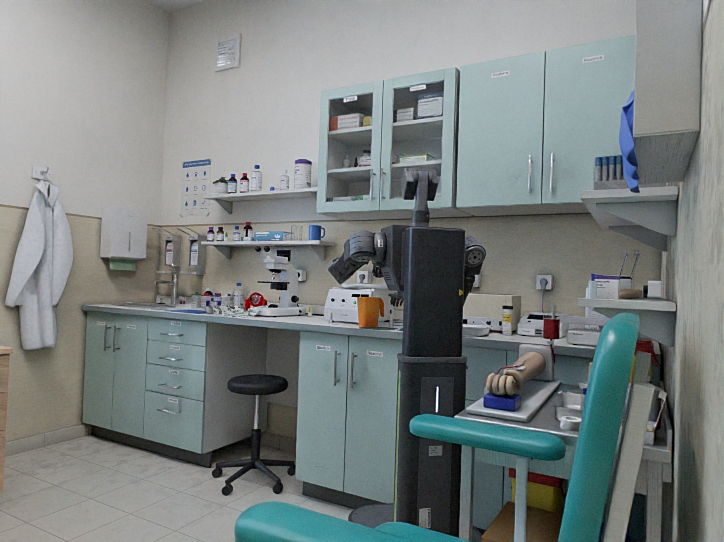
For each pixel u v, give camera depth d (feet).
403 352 5.631
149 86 12.829
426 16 9.790
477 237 9.160
